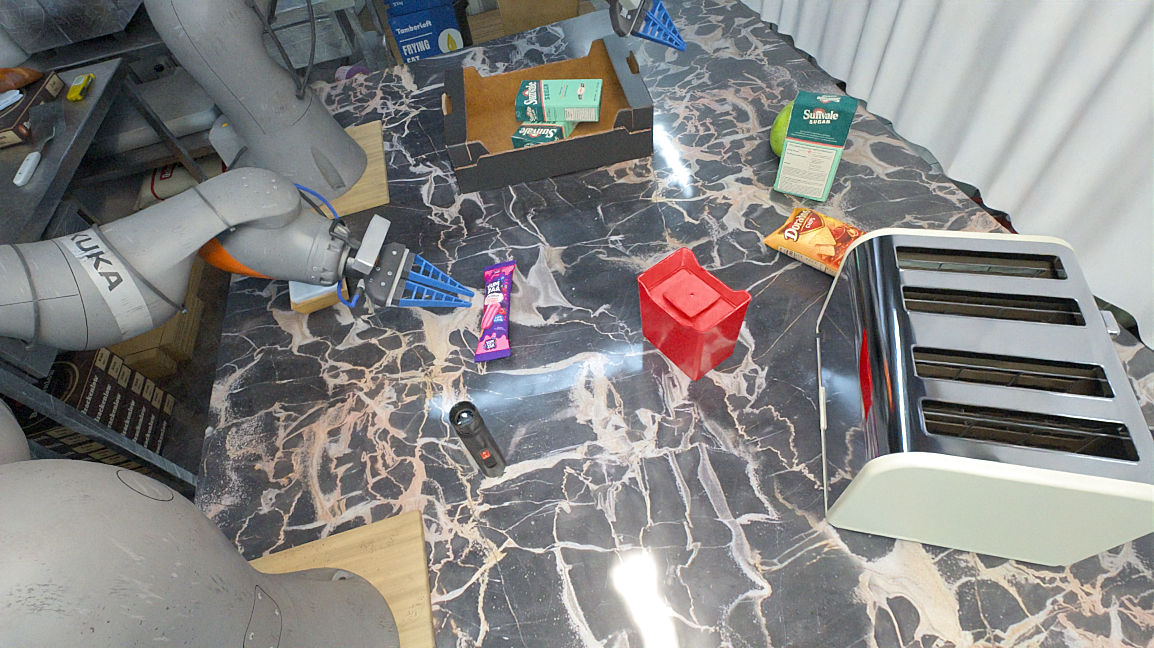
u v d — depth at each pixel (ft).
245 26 2.897
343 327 3.046
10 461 1.407
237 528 2.411
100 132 6.820
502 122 4.028
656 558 2.090
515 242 3.262
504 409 2.581
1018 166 2.686
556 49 4.620
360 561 2.203
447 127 3.436
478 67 4.625
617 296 2.898
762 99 3.773
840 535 2.047
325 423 2.678
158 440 5.383
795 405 2.385
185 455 5.342
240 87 3.053
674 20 4.631
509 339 2.828
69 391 4.694
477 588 2.117
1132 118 2.181
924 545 1.987
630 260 3.041
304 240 2.488
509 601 2.073
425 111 4.316
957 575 1.916
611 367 2.637
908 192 3.051
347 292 3.091
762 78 3.926
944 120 3.067
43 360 3.872
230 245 2.388
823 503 2.124
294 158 3.479
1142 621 1.767
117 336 2.098
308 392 2.807
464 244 3.315
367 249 2.499
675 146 3.597
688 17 4.627
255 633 1.376
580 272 3.040
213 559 1.234
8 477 1.027
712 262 2.947
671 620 1.958
